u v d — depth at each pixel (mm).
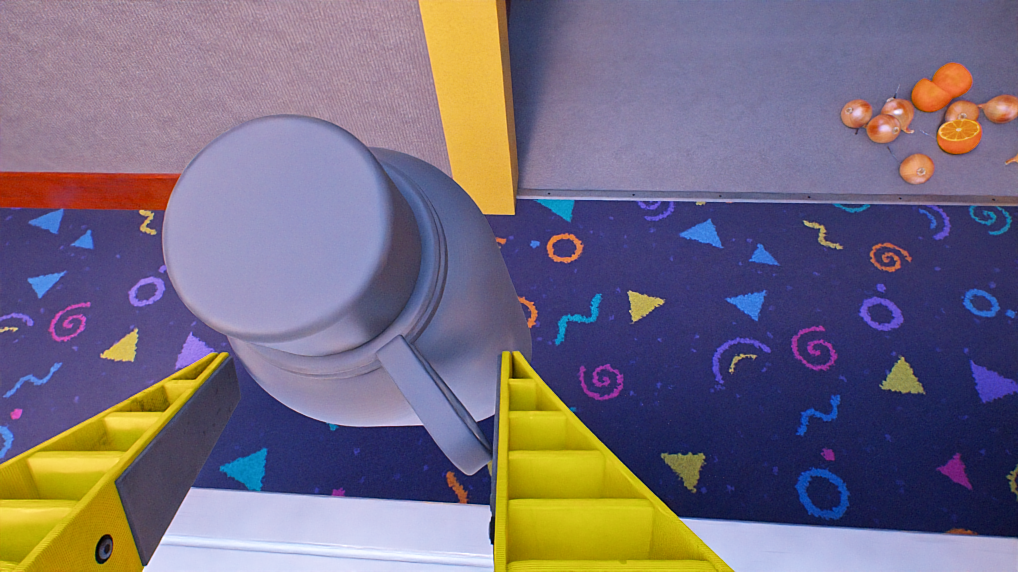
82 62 1484
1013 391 1434
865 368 1487
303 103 1533
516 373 156
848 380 1473
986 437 1383
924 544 577
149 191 1832
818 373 1487
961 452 1369
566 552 108
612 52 2160
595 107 2020
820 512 1321
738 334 1555
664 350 1544
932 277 1607
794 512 1324
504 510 103
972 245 1651
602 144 1930
